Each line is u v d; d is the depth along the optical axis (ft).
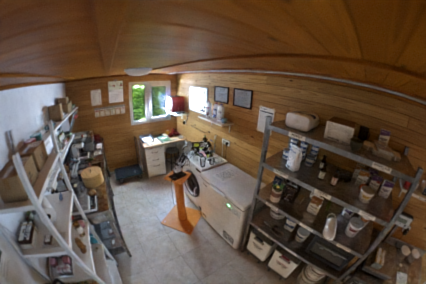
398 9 0.204
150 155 9.858
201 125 9.602
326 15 0.513
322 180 3.370
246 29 0.970
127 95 9.436
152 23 0.821
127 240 5.411
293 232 4.392
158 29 0.961
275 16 0.677
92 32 0.735
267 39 1.164
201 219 7.416
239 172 6.882
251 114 6.480
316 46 1.068
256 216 5.201
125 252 4.793
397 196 2.439
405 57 0.505
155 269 4.427
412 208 1.952
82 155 6.142
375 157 2.196
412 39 0.295
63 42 0.711
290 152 3.851
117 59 2.203
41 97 3.360
